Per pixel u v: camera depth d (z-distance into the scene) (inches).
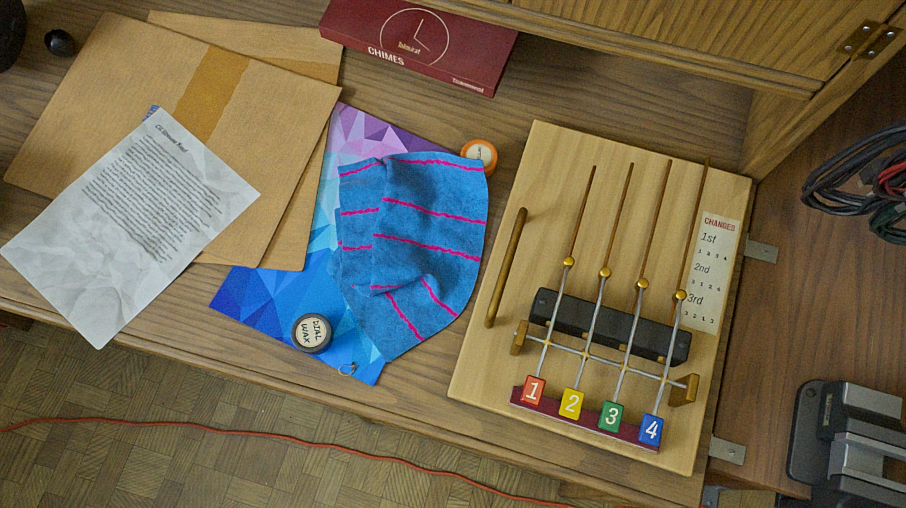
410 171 29.11
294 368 26.93
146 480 51.15
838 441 25.62
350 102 30.44
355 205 28.27
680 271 26.30
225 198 28.71
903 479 26.67
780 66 22.31
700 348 26.49
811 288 28.87
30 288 27.83
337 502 50.74
